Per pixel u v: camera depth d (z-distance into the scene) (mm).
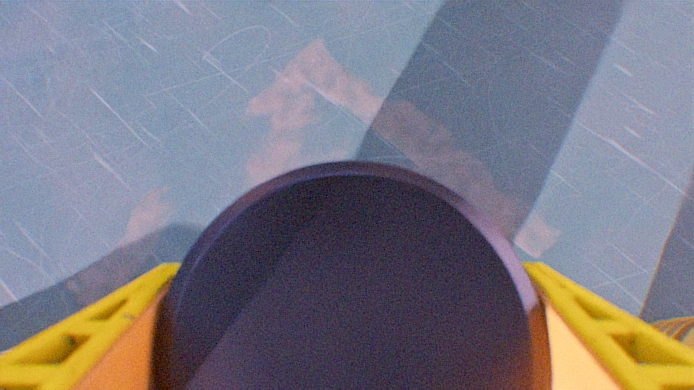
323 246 79
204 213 165
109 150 174
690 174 163
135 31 189
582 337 67
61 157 173
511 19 185
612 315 72
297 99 177
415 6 188
